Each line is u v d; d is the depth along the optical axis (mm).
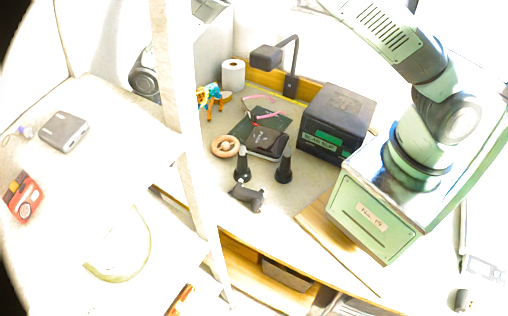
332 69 918
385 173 476
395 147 480
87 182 271
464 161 837
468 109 358
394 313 579
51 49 360
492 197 808
